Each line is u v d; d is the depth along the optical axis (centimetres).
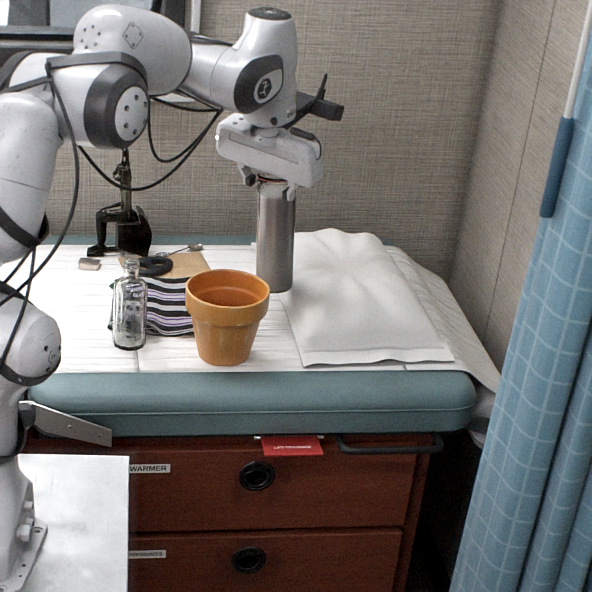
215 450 208.7
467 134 253.6
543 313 172.2
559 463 180.7
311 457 211.3
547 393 174.8
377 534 222.5
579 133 160.0
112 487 186.1
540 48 219.8
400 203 260.9
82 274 234.0
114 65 154.1
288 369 208.0
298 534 221.0
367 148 253.2
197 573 223.4
